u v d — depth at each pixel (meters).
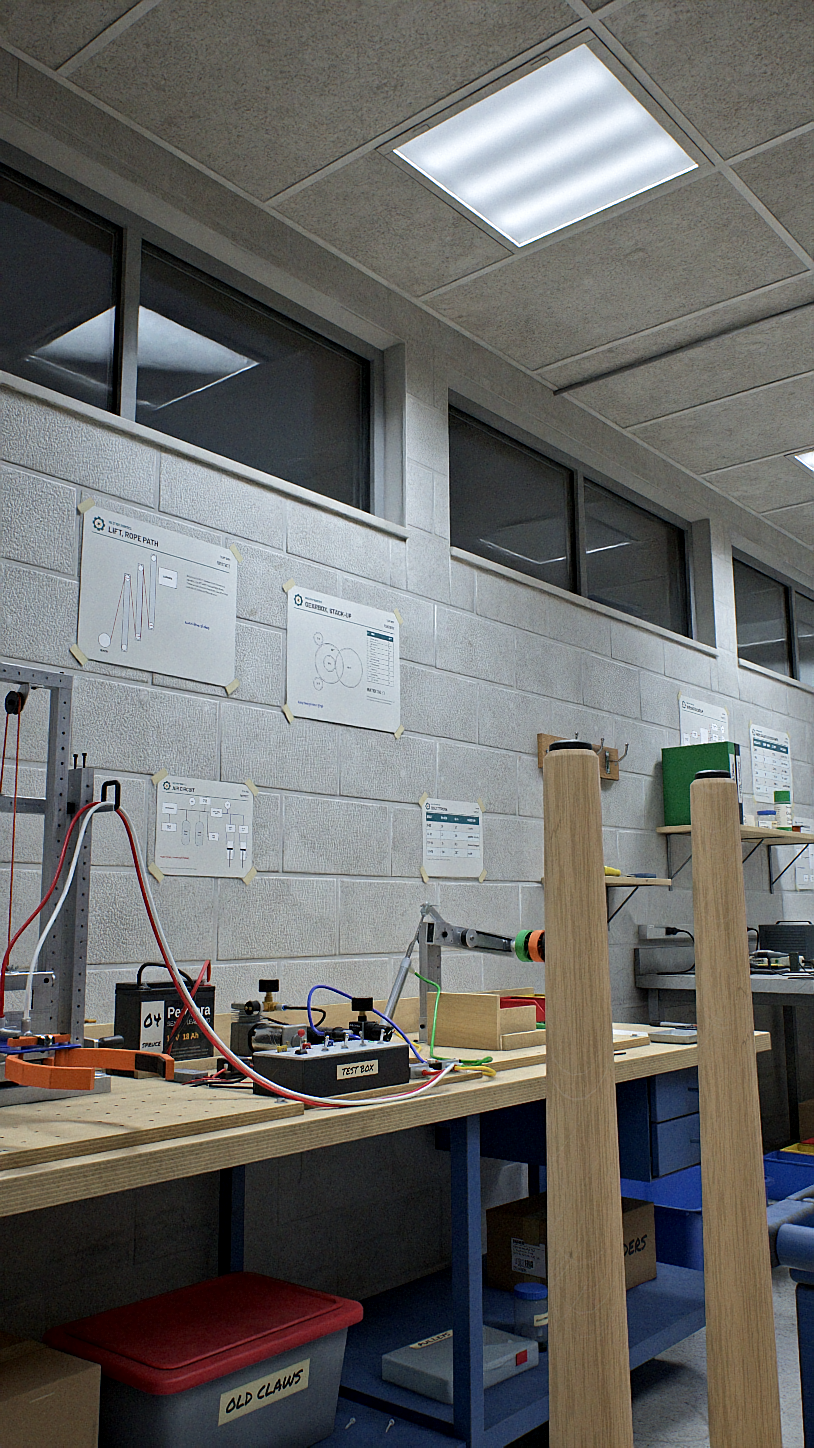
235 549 2.776
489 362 3.728
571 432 4.083
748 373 3.916
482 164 2.818
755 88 2.567
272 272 3.023
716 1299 0.625
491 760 3.491
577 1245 0.512
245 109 2.625
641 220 3.051
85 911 1.891
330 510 3.058
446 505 3.460
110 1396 1.843
